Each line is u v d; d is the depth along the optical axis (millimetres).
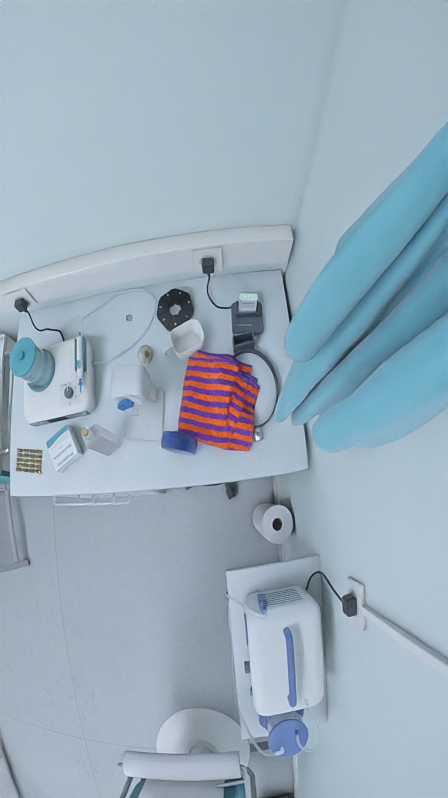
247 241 838
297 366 569
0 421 946
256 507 1675
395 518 442
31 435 925
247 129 576
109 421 936
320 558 882
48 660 1465
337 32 375
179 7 334
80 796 1213
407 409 266
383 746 395
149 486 896
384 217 214
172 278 1026
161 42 386
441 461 324
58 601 1556
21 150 492
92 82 421
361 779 458
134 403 804
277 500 1593
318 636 671
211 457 914
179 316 985
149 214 761
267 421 921
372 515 528
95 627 1532
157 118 525
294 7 341
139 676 1473
